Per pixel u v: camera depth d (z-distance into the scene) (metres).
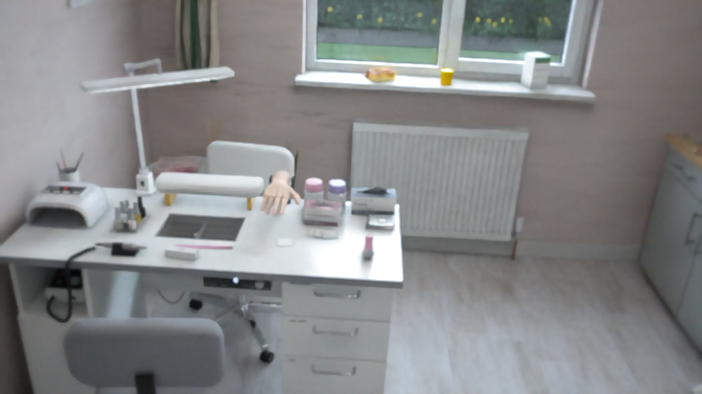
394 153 3.244
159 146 3.399
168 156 3.421
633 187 3.363
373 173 3.297
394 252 1.966
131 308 2.315
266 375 2.588
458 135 3.185
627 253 3.519
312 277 1.827
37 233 1.980
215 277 1.871
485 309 3.073
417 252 3.545
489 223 3.389
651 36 3.028
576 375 2.661
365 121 3.215
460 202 3.345
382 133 3.203
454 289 3.221
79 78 2.491
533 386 2.591
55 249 1.897
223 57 3.177
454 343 2.826
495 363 2.713
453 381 2.600
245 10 3.074
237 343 2.764
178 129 3.352
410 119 3.266
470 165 3.256
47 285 2.130
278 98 3.253
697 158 2.778
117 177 2.943
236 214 2.154
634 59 3.079
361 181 3.319
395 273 1.856
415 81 3.168
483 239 3.427
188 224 2.076
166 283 2.421
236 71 3.204
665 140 3.244
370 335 1.933
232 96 3.261
